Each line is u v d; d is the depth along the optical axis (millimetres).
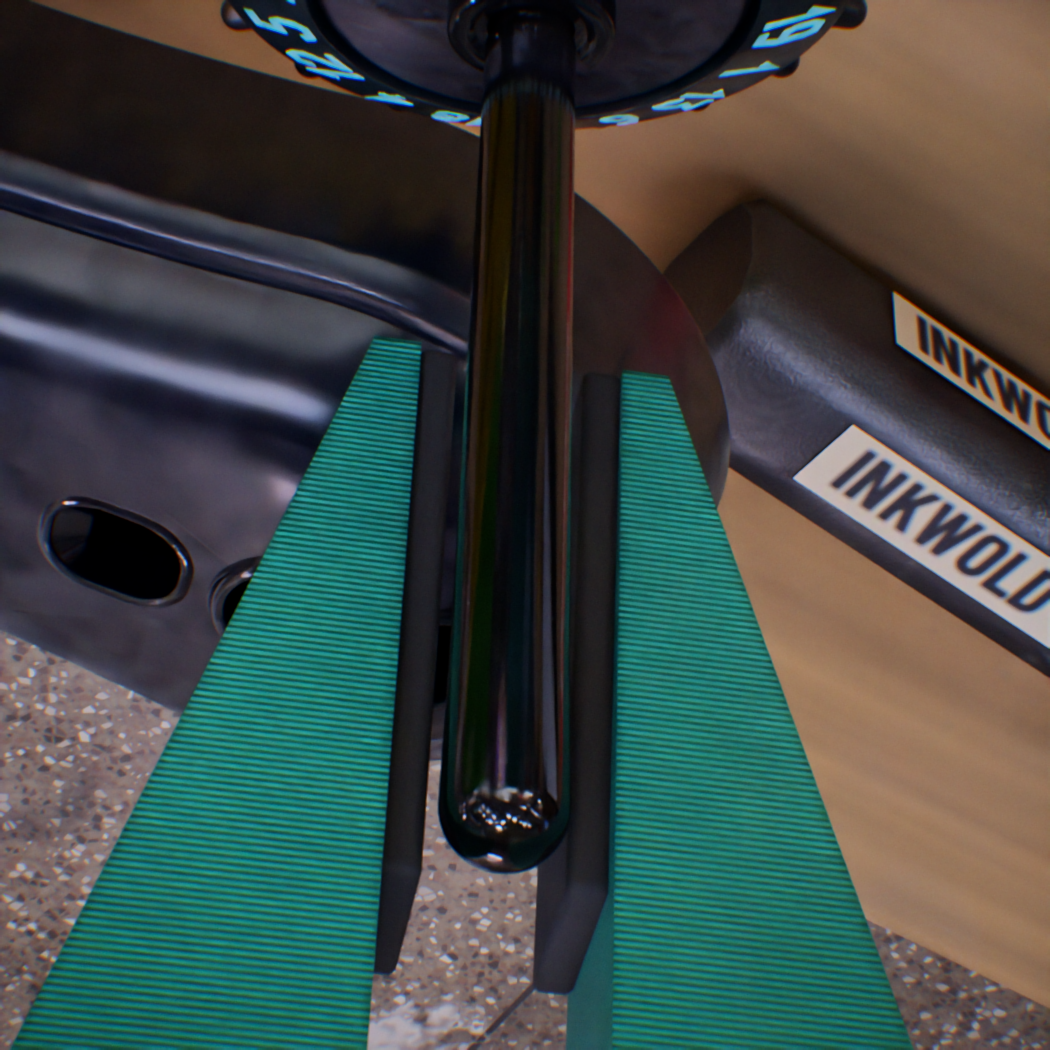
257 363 174
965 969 1563
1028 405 246
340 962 131
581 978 142
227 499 179
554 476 142
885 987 135
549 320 145
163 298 174
